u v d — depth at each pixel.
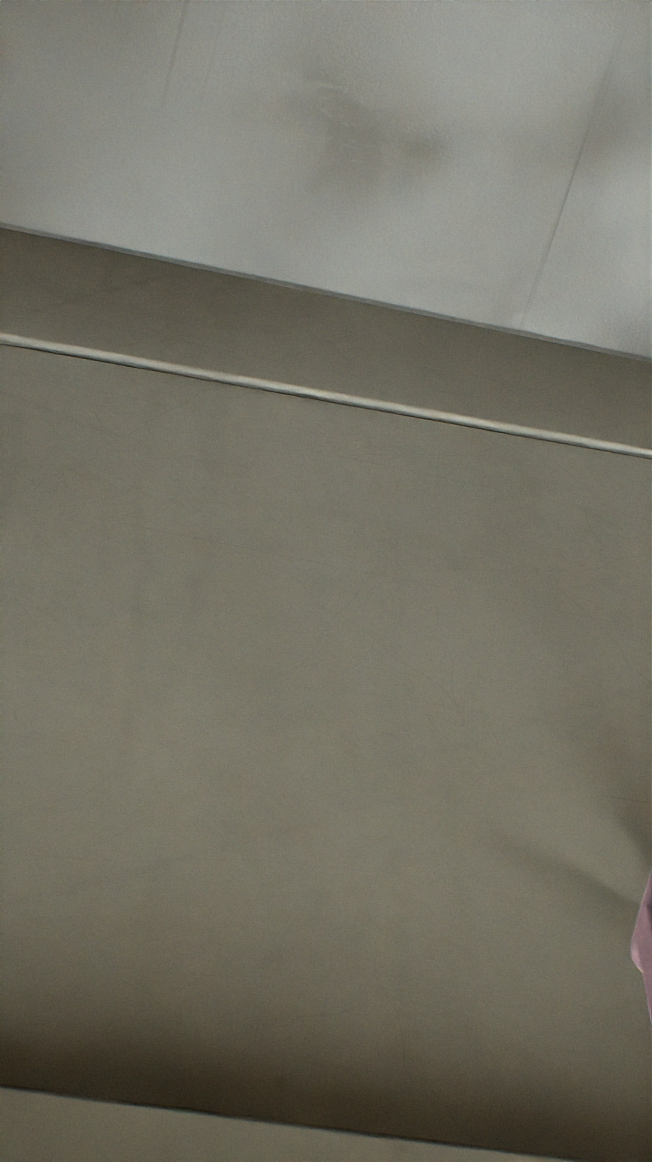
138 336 0.556
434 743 0.443
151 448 0.513
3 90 0.363
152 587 0.466
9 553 0.465
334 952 0.387
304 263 0.381
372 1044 0.370
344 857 0.408
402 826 0.419
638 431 0.573
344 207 0.376
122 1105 0.312
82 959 0.372
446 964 0.390
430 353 0.583
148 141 0.369
